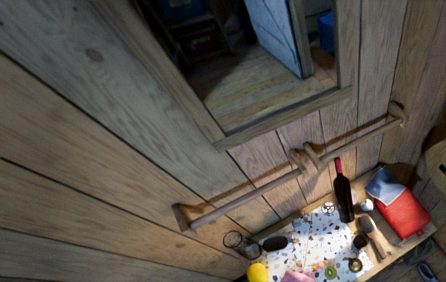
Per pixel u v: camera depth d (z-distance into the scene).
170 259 0.856
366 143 1.009
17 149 0.383
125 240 0.664
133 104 0.425
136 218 0.626
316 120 0.725
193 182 0.641
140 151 0.496
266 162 0.744
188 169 0.599
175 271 0.938
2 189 0.412
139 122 0.453
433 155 1.191
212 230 0.864
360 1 0.522
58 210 0.495
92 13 0.318
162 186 0.595
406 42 0.685
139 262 0.771
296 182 0.934
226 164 0.658
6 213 0.445
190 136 0.534
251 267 0.946
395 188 1.136
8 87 0.327
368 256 1.050
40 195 0.454
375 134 0.823
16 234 0.484
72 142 0.417
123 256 0.708
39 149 0.399
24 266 0.550
